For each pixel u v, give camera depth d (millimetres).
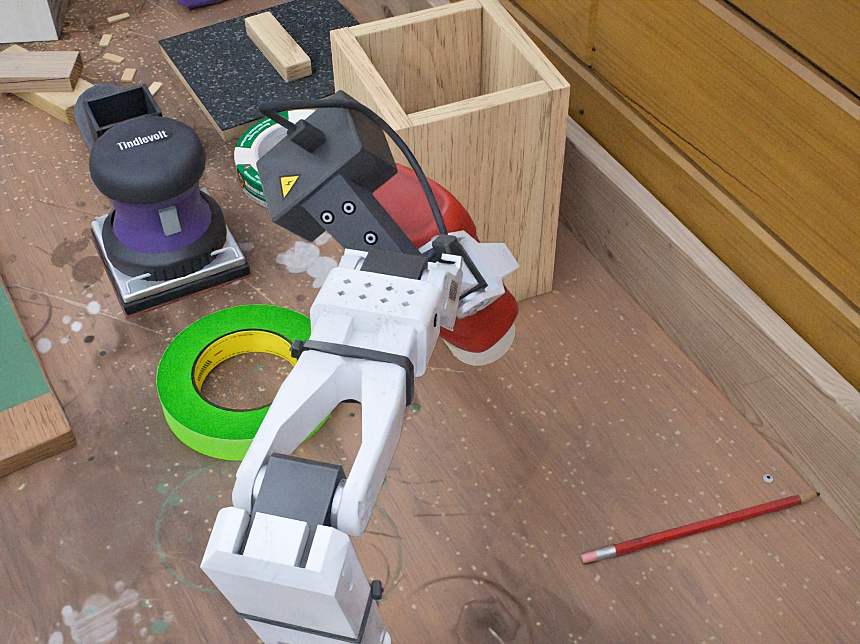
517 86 826
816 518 766
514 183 816
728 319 798
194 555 753
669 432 818
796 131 696
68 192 1013
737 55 720
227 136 1055
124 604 729
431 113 752
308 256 950
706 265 807
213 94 1084
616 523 766
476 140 774
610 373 858
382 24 828
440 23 839
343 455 808
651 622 715
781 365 761
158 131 871
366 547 756
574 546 754
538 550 752
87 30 1194
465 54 867
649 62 810
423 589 733
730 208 788
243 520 423
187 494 787
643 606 723
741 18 713
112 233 907
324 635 470
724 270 804
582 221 940
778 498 778
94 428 828
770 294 781
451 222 645
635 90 839
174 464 805
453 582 737
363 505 437
